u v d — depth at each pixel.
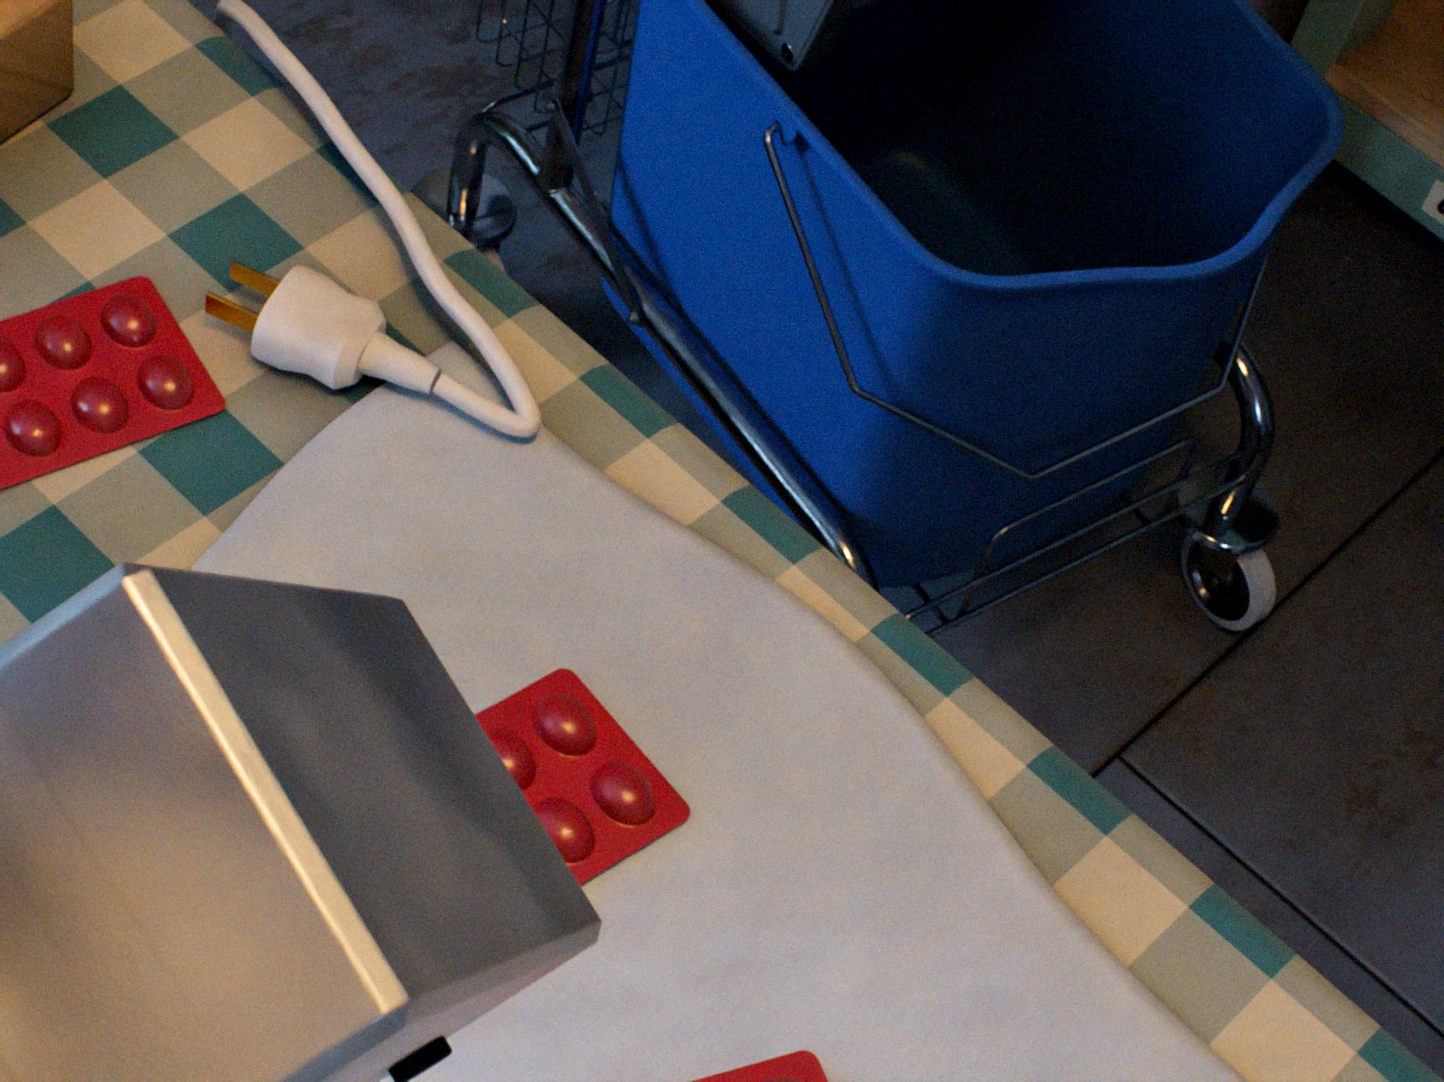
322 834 0.194
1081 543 1.829
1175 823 1.705
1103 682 1.762
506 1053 0.566
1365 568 1.859
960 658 1.754
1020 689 1.747
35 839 0.193
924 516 1.565
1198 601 1.810
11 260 0.674
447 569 0.638
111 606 0.193
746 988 0.585
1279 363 1.963
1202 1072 0.590
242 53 0.734
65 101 0.709
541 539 0.648
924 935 0.600
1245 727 1.760
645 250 1.651
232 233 0.691
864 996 0.589
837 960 0.593
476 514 0.649
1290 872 1.697
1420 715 1.790
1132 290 1.425
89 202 0.689
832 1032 0.582
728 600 0.646
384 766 0.219
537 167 1.680
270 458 0.650
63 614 0.194
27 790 0.193
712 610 0.643
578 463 0.663
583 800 0.604
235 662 0.199
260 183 0.703
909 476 1.531
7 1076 0.192
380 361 0.659
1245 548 1.740
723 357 1.621
